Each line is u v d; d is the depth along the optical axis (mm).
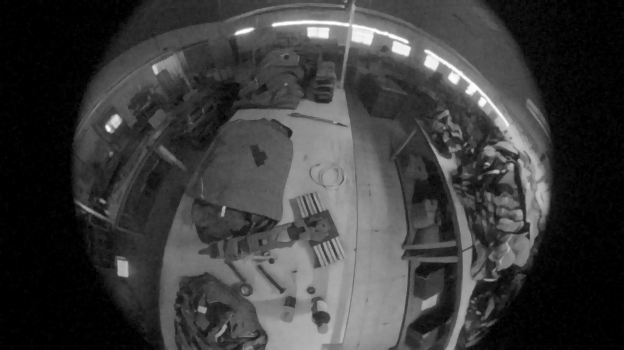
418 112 2635
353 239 509
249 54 6986
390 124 2163
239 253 249
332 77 878
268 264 437
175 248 383
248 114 1031
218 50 5499
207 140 1563
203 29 3285
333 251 481
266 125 750
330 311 320
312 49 1482
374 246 1042
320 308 267
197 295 230
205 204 441
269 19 5665
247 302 316
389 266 907
